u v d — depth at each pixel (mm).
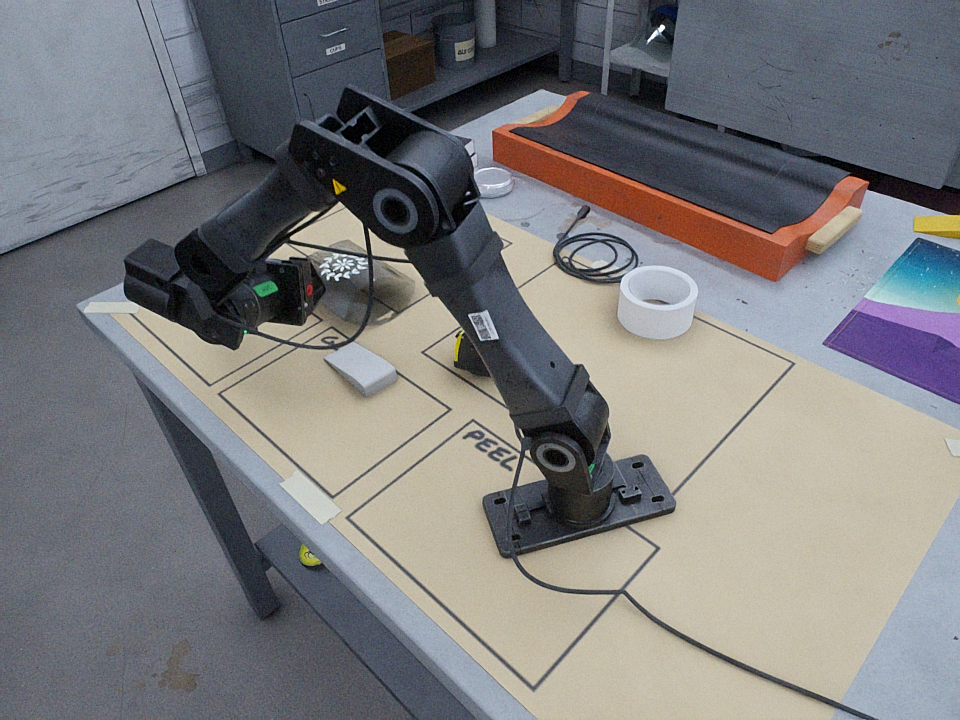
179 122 3115
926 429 791
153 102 3010
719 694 586
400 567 688
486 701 591
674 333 922
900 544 684
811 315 951
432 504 742
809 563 673
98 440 2065
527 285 1027
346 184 522
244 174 3303
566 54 3874
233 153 3381
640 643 621
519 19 4107
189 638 1594
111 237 2925
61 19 2637
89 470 1980
